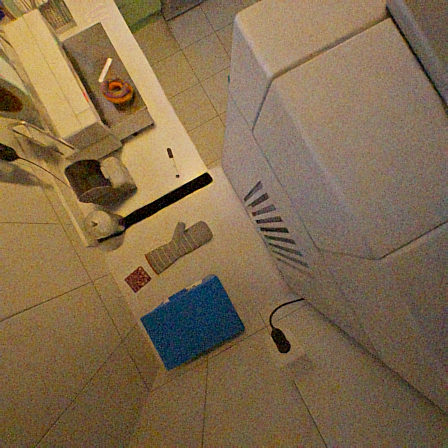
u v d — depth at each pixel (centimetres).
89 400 34.3
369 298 19.5
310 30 16.3
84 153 52.6
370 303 19.8
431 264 15.6
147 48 153.6
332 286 26.6
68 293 41.4
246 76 19.6
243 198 52.0
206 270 58.3
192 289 46.2
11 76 36.9
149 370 52.3
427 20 15.1
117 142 55.4
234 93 24.1
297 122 16.2
